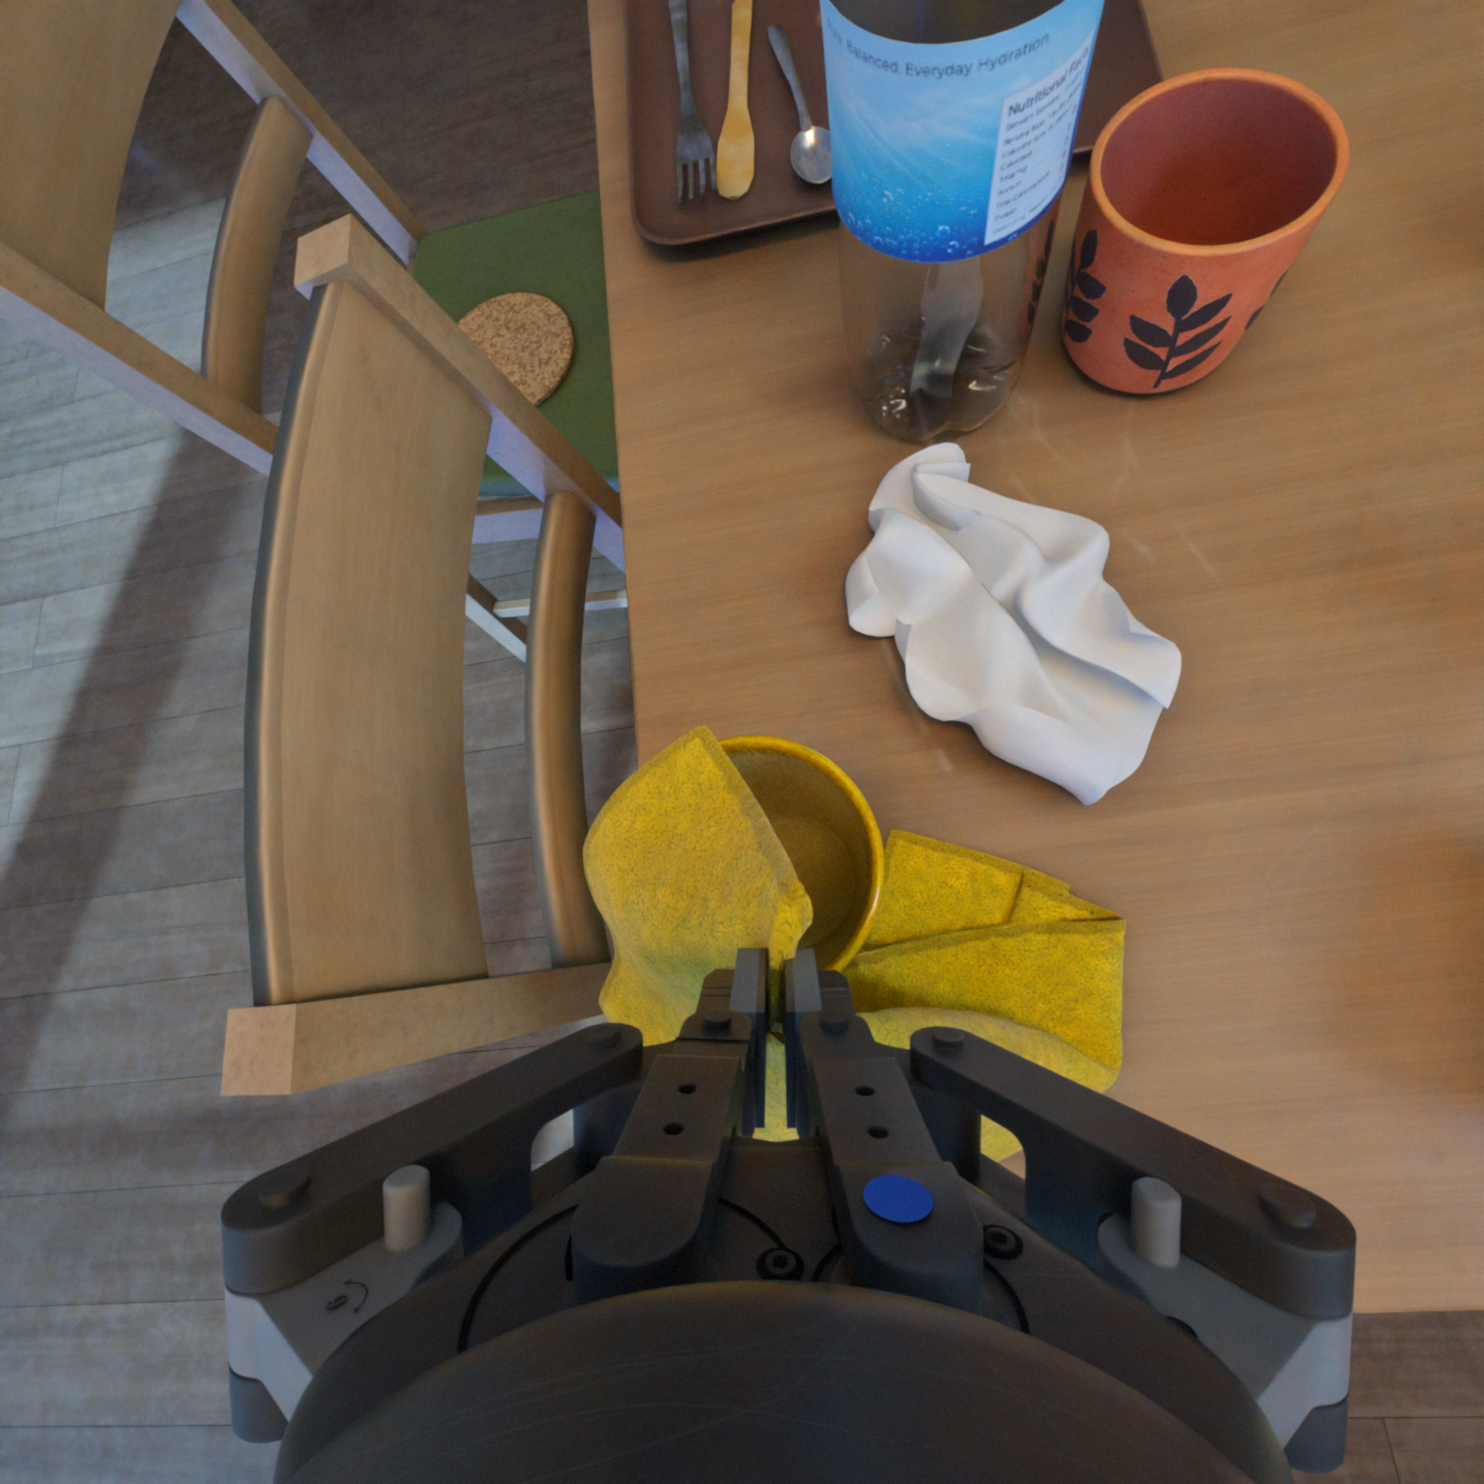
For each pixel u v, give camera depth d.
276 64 0.703
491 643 1.222
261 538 0.331
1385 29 0.371
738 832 0.200
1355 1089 0.271
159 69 1.767
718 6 0.452
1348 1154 0.266
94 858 1.268
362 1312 0.077
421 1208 0.086
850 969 0.300
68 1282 1.098
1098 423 0.350
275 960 0.281
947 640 0.322
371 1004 0.297
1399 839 0.287
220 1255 1.065
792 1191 0.085
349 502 0.359
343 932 0.305
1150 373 0.326
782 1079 0.192
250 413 0.649
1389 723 0.297
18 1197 1.145
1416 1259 0.256
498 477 0.747
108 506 1.458
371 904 0.323
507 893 1.114
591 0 0.484
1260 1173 0.087
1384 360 0.332
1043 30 0.195
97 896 1.248
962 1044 0.119
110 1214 1.111
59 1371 1.069
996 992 0.293
